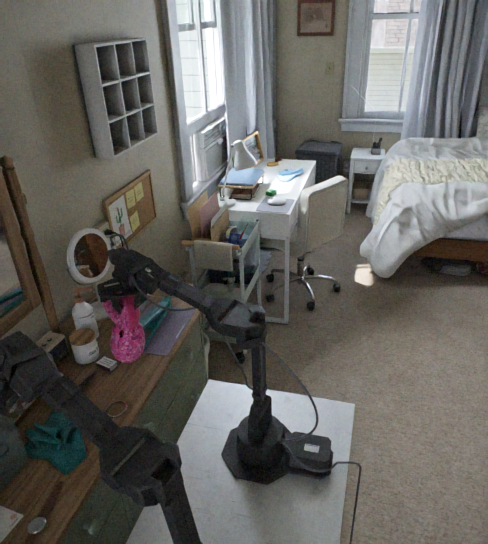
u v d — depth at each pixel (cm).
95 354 152.9
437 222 321.5
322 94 463.0
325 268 374.1
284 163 357.2
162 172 246.5
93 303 181.9
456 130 429.7
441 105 421.5
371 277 360.2
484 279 353.8
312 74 456.2
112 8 187.2
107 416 78.9
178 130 254.8
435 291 340.6
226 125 328.8
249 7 326.7
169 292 111.7
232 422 139.1
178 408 171.6
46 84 155.0
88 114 177.3
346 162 483.8
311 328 304.8
